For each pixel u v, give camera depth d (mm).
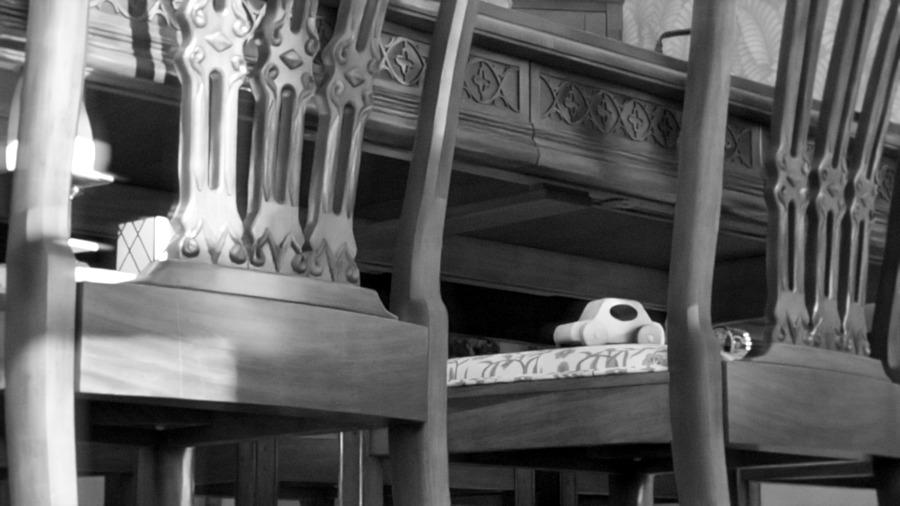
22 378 1358
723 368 1894
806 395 1961
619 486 2474
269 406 1482
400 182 2489
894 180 2214
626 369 1923
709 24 1897
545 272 2988
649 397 1904
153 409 1902
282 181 1530
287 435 1812
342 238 1573
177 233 1461
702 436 1863
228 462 2608
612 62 1942
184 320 1427
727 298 3090
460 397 2041
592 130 1963
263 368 1471
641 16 5328
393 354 1593
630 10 5362
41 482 1338
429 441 1632
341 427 1729
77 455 2360
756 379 1913
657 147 2030
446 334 1664
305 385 1501
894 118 4671
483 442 2015
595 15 4885
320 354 1518
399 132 1754
